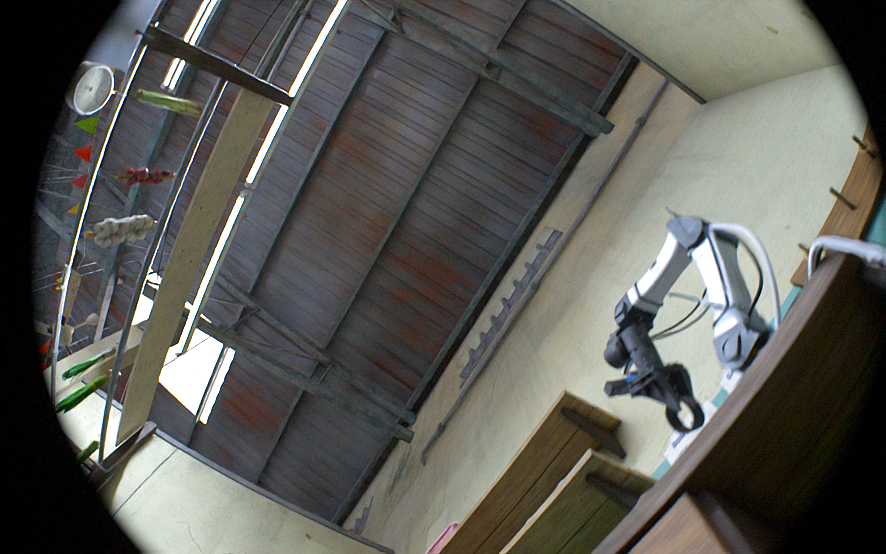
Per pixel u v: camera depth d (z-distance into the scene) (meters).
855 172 0.767
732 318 0.536
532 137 3.609
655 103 2.400
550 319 2.148
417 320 3.990
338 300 4.194
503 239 3.744
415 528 2.240
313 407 4.373
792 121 1.106
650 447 1.010
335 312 4.183
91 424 1.853
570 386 1.579
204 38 2.674
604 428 1.173
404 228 3.960
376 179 3.963
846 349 0.363
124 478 1.730
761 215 1.067
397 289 4.010
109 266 3.024
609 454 1.144
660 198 1.716
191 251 1.700
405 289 4.014
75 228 1.359
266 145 2.041
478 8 3.619
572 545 0.911
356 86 3.891
